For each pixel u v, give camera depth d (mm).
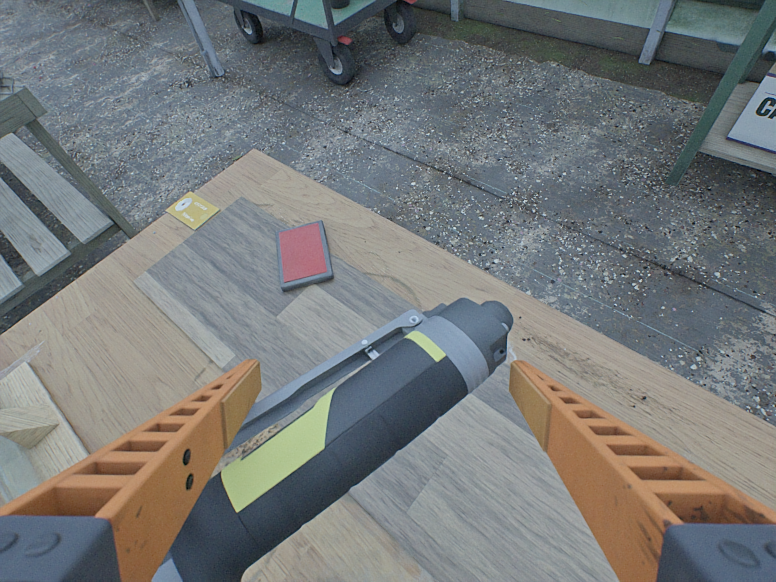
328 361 154
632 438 95
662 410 434
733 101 1710
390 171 2058
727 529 67
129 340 578
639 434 97
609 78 2237
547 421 116
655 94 2113
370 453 125
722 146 1579
